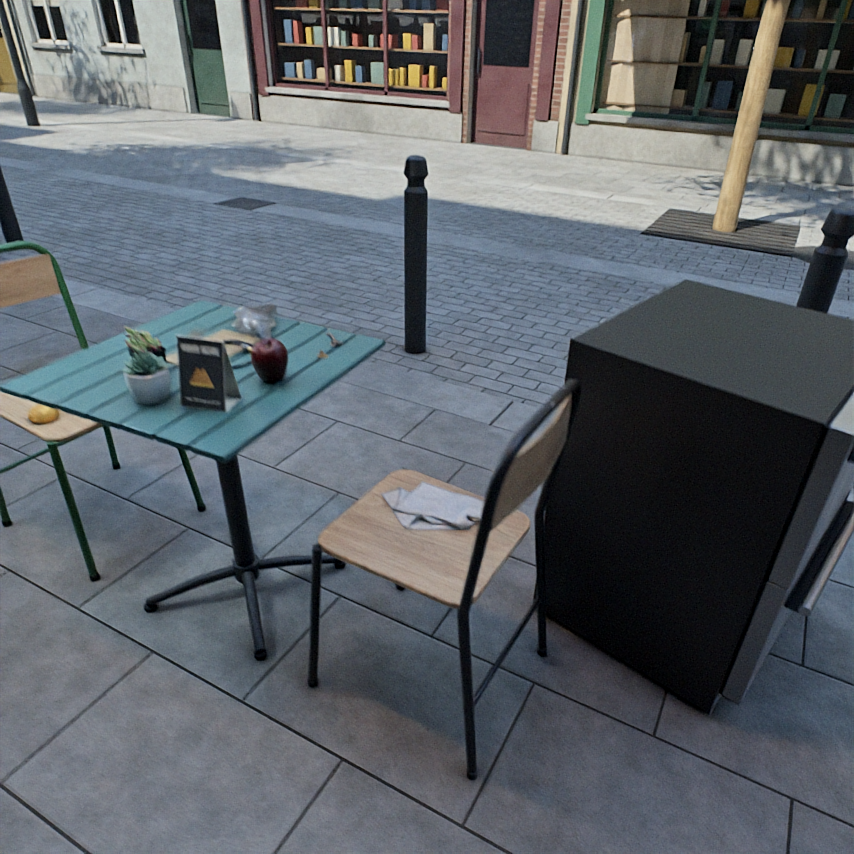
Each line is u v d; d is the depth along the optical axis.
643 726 1.533
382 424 2.680
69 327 3.426
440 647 1.712
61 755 1.426
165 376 1.305
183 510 2.161
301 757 1.440
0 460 2.372
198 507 2.149
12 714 1.506
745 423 1.206
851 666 1.703
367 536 1.391
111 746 1.448
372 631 1.750
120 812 1.327
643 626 1.574
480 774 1.420
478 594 1.261
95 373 1.421
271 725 1.504
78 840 1.279
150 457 2.420
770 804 1.385
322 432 2.611
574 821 1.341
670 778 1.426
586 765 1.446
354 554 1.342
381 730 1.502
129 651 1.668
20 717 1.501
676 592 1.467
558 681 1.633
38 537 2.025
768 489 1.226
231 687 1.587
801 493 1.197
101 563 1.937
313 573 1.397
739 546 1.314
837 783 1.429
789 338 1.435
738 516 1.290
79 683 1.583
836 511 1.554
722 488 1.289
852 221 2.165
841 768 1.460
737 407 1.204
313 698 1.568
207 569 1.930
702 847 1.306
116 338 1.583
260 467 2.388
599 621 1.669
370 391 2.924
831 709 1.590
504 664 1.672
